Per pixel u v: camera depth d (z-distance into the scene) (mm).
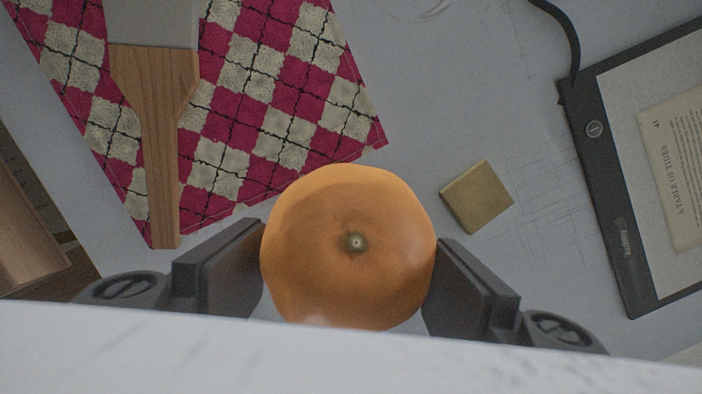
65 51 189
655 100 218
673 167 227
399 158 218
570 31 205
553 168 227
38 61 189
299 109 204
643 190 229
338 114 206
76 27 187
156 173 196
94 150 199
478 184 216
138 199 206
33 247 234
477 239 232
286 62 199
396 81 209
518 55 212
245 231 78
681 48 214
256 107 202
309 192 73
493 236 232
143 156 194
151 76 186
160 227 201
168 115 191
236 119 202
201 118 200
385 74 208
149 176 196
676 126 222
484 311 56
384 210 69
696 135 224
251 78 199
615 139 221
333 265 64
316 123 206
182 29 183
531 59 213
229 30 193
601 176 225
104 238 212
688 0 214
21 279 217
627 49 212
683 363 590
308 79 201
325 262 64
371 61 206
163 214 200
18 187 243
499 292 55
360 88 204
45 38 187
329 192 71
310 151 209
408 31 205
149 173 195
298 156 209
